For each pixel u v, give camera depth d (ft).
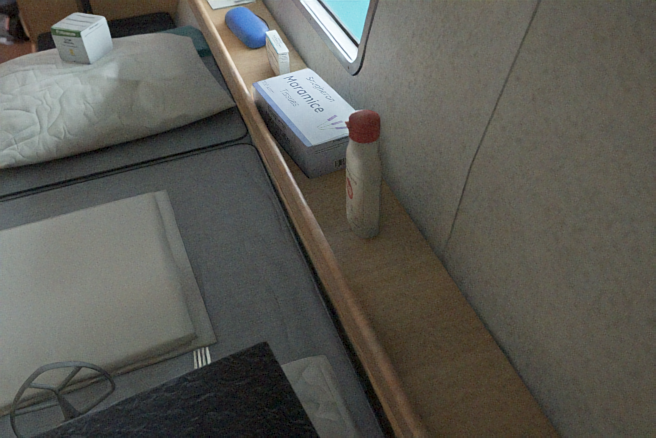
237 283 3.732
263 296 3.653
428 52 2.711
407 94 2.884
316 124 3.174
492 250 2.383
